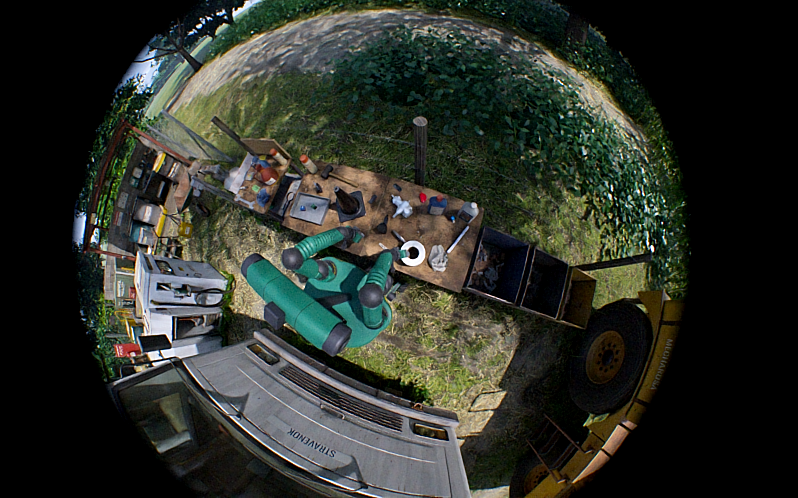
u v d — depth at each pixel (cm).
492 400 174.1
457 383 186.2
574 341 164.5
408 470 70.4
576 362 137.6
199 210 247.8
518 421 158.9
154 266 128.4
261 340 162.8
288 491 77.3
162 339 78.1
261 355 144.5
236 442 61.8
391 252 98.5
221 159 284.4
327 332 45.0
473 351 190.1
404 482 59.6
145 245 296.7
